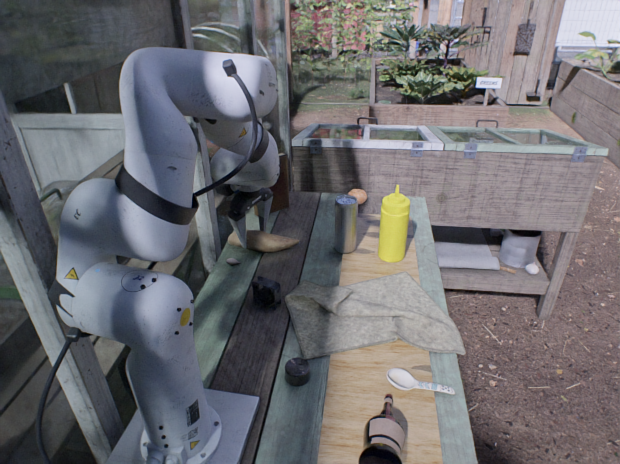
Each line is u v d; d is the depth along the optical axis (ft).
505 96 16.674
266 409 2.518
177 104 1.842
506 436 5.148
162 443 2.067
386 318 3.081
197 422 2.095
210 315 3.188
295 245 3.964
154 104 1.645
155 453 2.080
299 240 4.035
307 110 17.166
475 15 15.449
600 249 8.439
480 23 15.553
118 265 1.867
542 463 4.848
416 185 5.998
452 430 2.348
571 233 6.021
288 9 16.293
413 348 2.851
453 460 2.204
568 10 15.514
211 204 3.890
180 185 1.712
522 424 5.276
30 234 1.778
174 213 1.689
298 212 4.497
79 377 2.168
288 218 4.394
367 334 2.952
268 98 2.030
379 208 4.529
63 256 1.769
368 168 5.974
